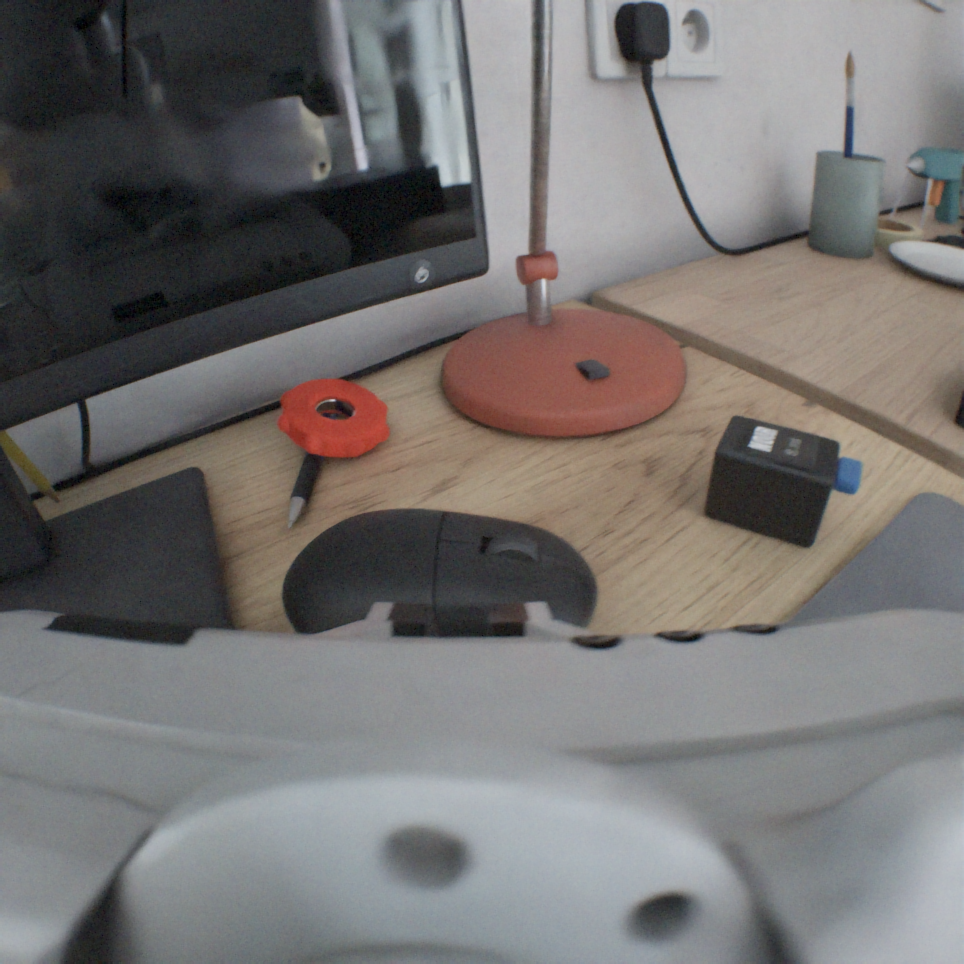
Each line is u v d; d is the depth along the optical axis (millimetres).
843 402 295
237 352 364
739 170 514
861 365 320
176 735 63
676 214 498
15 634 86
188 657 84
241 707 70
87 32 129
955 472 242
